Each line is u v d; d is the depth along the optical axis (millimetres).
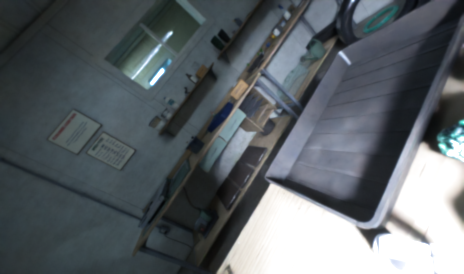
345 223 285
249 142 2516
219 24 2233
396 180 215
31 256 1716
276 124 2093
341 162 359
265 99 1896
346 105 452
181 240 2255
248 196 1976
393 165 276
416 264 195
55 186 1745
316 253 293
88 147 1822
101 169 1878
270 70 2558
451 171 220
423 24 379
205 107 2244
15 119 1604
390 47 448
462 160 218
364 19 2270
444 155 235
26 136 1640
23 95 1612
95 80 1802
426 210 217
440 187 219
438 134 232
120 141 1911
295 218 371
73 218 1818
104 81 1831
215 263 1724
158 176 2095
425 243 201
